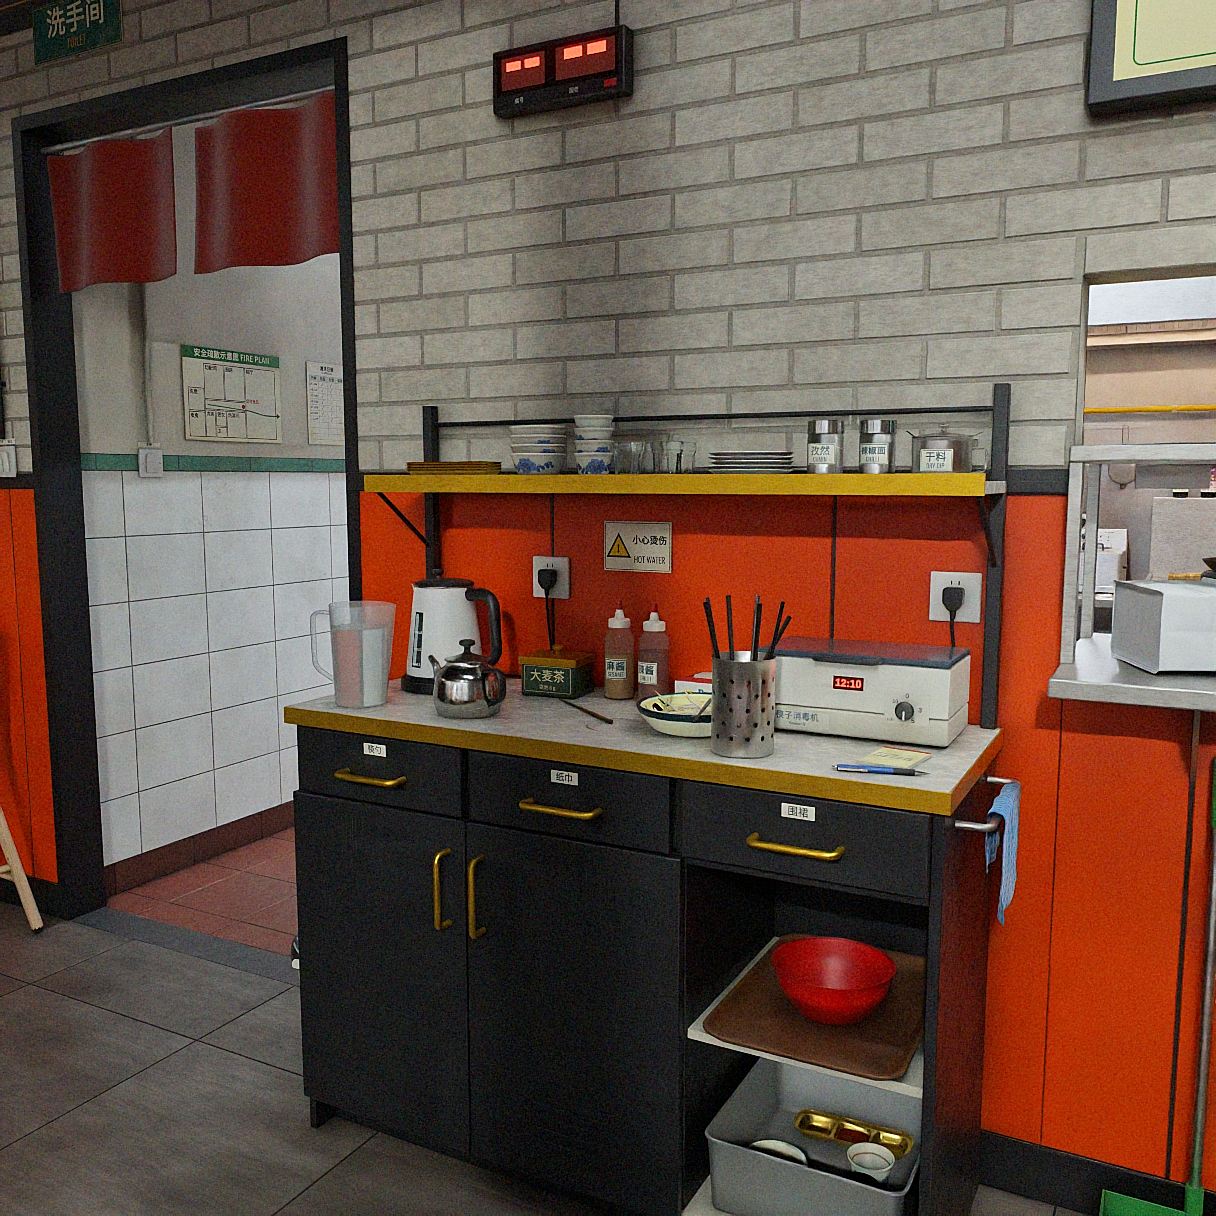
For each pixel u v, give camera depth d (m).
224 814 3.766
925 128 1.861
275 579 3.914
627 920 1.761
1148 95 1.642
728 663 1.670
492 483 2.070
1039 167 1.785
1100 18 1.660
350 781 2.011
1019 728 1.890
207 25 2.598
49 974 2.852
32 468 3.063
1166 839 1.799
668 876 1.718
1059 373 1.804
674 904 1.718
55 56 2.844
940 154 1.857
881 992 1.751
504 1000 1.896
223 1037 2.530
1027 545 1.853
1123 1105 1.874
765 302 2.025
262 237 2.661
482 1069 1.934
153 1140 2.136
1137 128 1.716
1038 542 1.845
